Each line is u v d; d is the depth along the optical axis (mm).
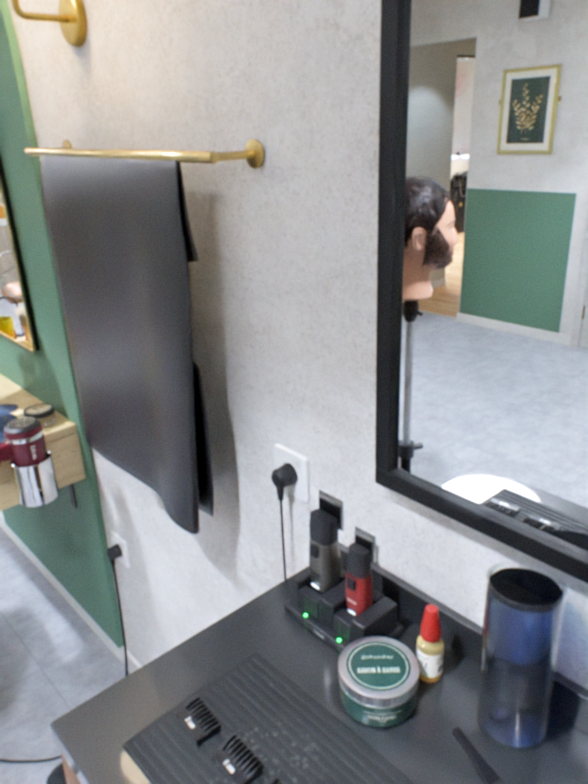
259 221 987
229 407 1197
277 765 736
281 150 909
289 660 881
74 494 1926
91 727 798
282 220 948
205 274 1135
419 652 830
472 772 726
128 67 1133
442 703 809
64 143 1378
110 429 1387
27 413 1723
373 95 770
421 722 786
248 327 1084
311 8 803
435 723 784
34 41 1361
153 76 1086
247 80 921
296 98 861
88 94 1259
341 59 790
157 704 824
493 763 735
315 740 763
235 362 1141
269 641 914
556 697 781
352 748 751
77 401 1713
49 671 2050
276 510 1176
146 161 1013
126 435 1342
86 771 745
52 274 1590
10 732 1854
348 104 800
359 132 800
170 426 1140
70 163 1197
